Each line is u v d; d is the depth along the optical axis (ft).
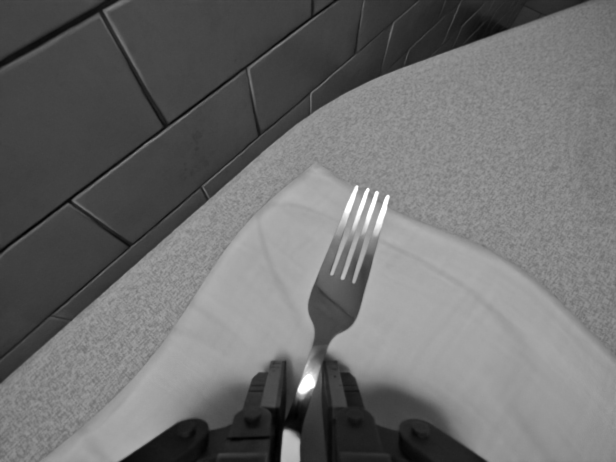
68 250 0.941
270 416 0.325
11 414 0.481
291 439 0.417
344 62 1.516
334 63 1.450
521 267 0.576
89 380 0.500
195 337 0.523
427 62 0.787
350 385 0.415
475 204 0.627
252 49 1.010
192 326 0.530
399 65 2.107
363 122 0.708
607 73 0.772
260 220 0.608
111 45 0.687
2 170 0.674
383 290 0.557
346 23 1.325
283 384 0.407
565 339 0.524
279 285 0.559
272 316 0.538
